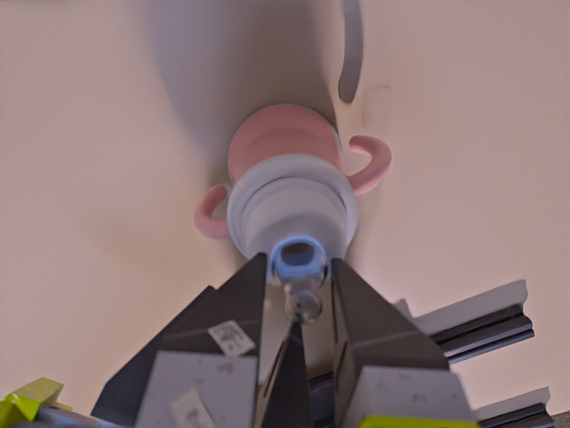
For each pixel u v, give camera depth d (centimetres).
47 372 33.3
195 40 20.8
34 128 22.7
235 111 22.8
